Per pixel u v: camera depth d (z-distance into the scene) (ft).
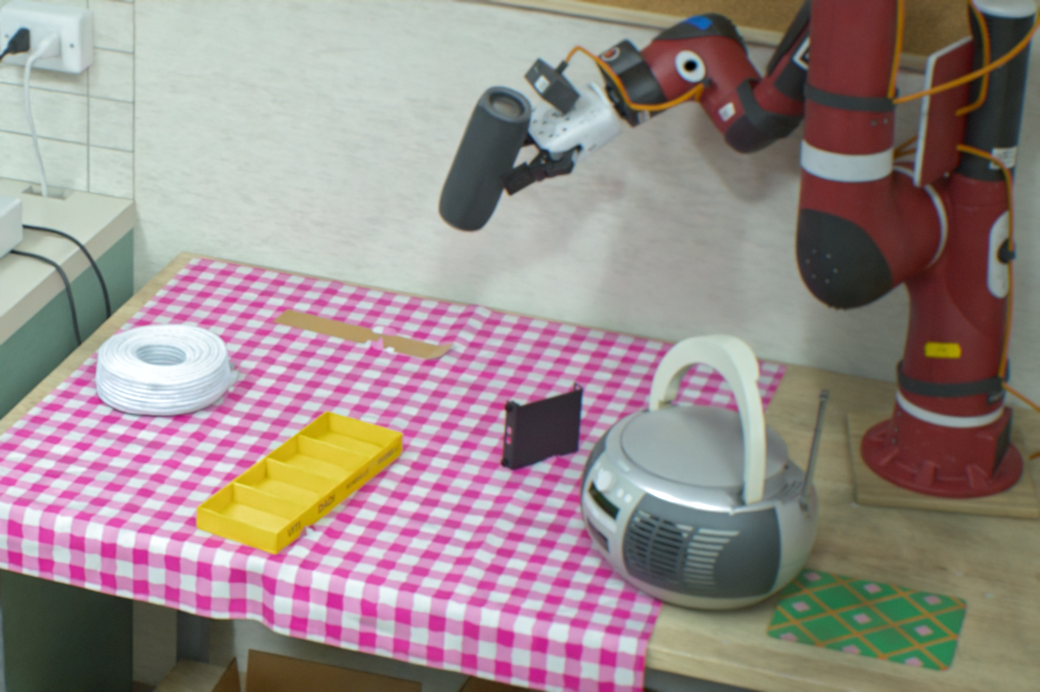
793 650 9.745
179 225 12.969
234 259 12.919
